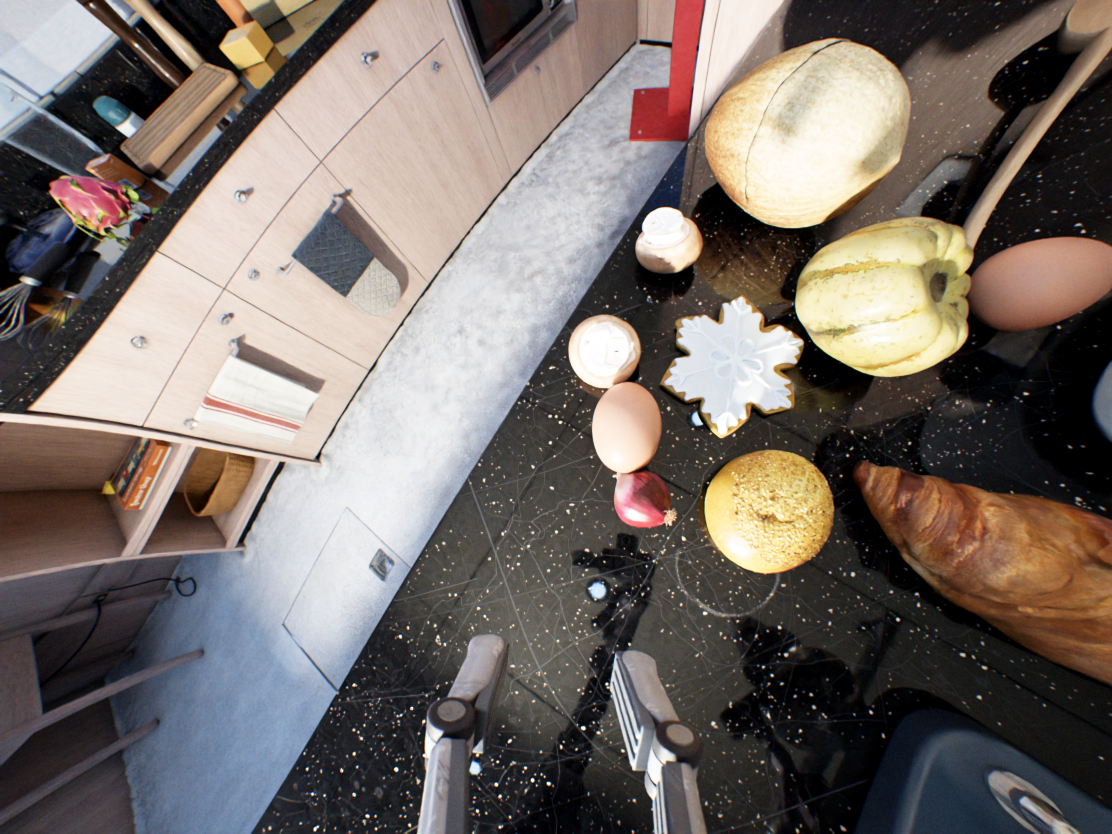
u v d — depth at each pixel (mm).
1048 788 130
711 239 257
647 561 211
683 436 226
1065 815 128
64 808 1145
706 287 248
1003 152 218
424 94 943
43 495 952
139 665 1377
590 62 1443
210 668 1274
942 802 134
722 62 399
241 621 1294
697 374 226
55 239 643
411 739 212
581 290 1297
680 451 224
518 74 1167
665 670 192
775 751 164
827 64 149
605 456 203
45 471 949
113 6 718
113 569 1212
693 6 998
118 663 1365
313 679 1150
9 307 628
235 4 704
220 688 1236
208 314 773
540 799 184
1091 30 223
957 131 231
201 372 820
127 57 738
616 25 1427
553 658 208
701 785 168
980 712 149
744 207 226
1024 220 203
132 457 1000
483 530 240
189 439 850
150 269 622
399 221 1147
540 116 1407
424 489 1241
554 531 229
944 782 135
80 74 725
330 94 739
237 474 1276
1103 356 174
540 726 198
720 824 160
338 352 1212
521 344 1298
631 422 193
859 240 153
